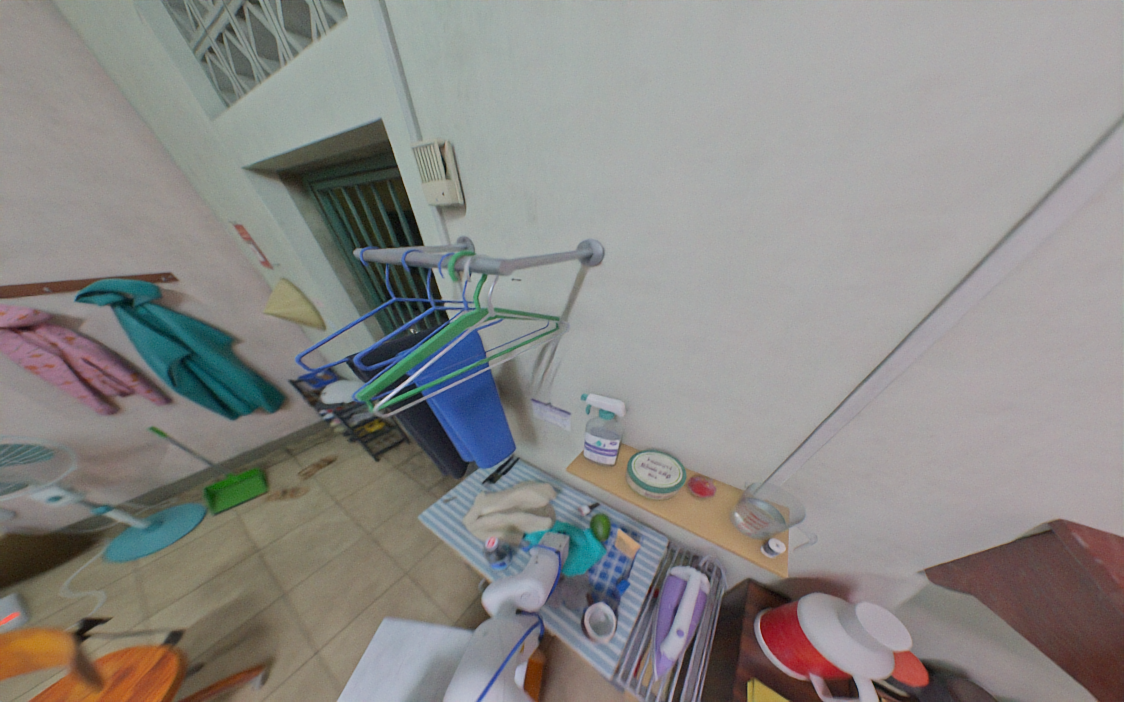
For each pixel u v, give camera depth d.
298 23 0.660
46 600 1.375
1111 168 0.220
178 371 1.620
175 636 0.986
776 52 0.278
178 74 0.904
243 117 0.850
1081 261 0.257
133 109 1.291
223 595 1.387
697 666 0.688
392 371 0.351
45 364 1.304
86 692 0.834
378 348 0.559
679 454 0.698
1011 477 0.376
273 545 1.602
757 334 0.440
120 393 1.509
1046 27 0.209
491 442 0.679
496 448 0.696
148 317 1.509
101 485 1.650
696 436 0.633
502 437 0.701
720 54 0.297
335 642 1.227
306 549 1.581
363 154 0.879
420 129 0.546
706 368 0.521
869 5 0.240
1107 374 0.286
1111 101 0.212
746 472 0.617
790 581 0.760
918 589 0.558
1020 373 0.317
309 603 1.355
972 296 0.295
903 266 0.317
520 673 0.664
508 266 0.346
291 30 0.664
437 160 0.524
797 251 0.357
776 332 0.424
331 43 0.539
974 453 0.382
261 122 0.815
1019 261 0.267
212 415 1.904
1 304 1.176
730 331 0.459
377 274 5.869
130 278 1.447
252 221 1.327
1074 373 0.297
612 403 0.576
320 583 1.430
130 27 0.891
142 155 1.351
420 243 4.655
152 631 0.921
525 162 0.475
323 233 1.322
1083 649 0.313
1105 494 0.338
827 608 0.565
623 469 0.710
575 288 0.572
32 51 1.094
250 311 1.850
